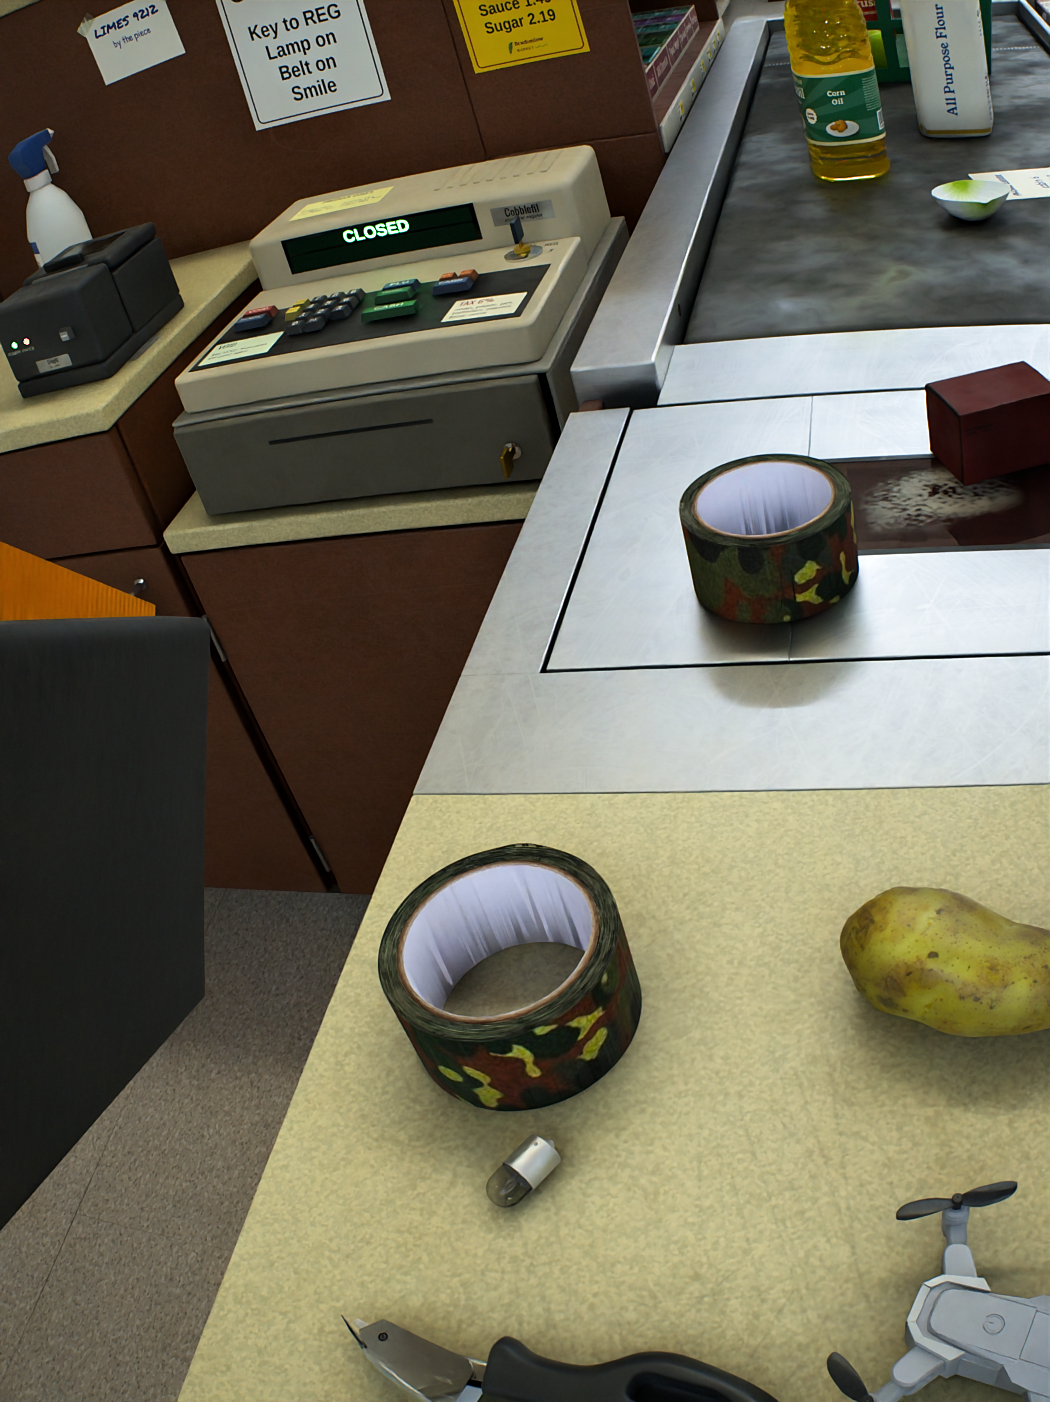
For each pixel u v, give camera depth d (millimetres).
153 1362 1278
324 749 1499
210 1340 418
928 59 1238
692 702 636
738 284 1048
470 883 512
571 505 815
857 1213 403
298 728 1485
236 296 1477
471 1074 461
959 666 607
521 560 778
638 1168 441
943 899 444
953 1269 353
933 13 1199
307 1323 417
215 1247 1396
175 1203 1458
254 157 1528
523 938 538
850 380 864
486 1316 406
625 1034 480
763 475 707
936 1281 349
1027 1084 422
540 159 1319
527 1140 445
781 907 521
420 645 1350
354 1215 452
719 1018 486
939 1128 420
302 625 1370
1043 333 863
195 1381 404
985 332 882
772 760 590
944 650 619
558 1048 453
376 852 1610
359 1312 417
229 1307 428
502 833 597
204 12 1389
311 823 1602
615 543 767
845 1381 329
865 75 1139
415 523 1235
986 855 512
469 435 1159
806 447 804
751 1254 402
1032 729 561
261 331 1270
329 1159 475
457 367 1146
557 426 1178
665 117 1438
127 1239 1426
